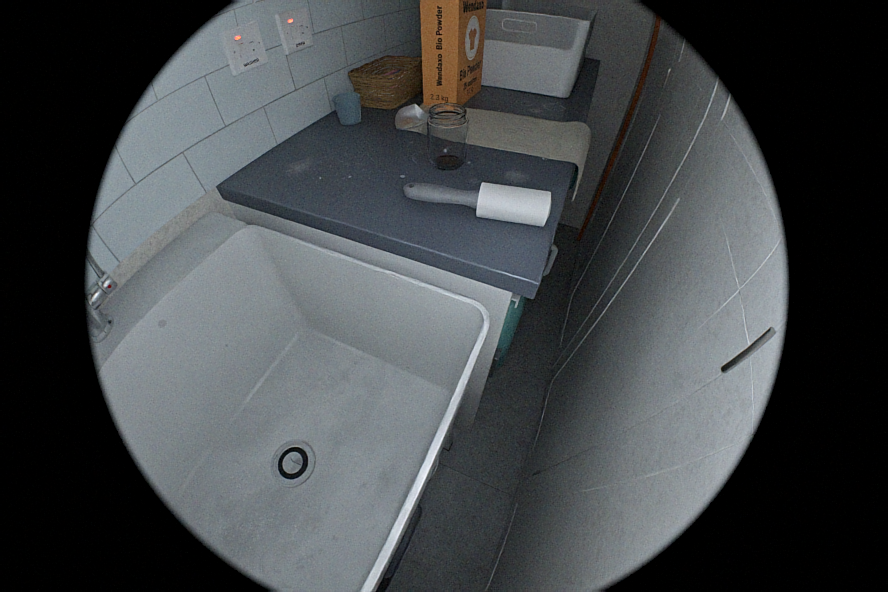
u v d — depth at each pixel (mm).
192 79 433
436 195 458
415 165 575
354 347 700
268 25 514
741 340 235
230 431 582
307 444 570
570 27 668
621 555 274
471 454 1057
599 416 527
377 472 541
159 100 396
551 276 1582
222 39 443
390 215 479
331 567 439
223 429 581
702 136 433
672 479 262
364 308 545
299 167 584
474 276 428
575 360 885
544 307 1458
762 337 200
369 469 544
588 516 405
